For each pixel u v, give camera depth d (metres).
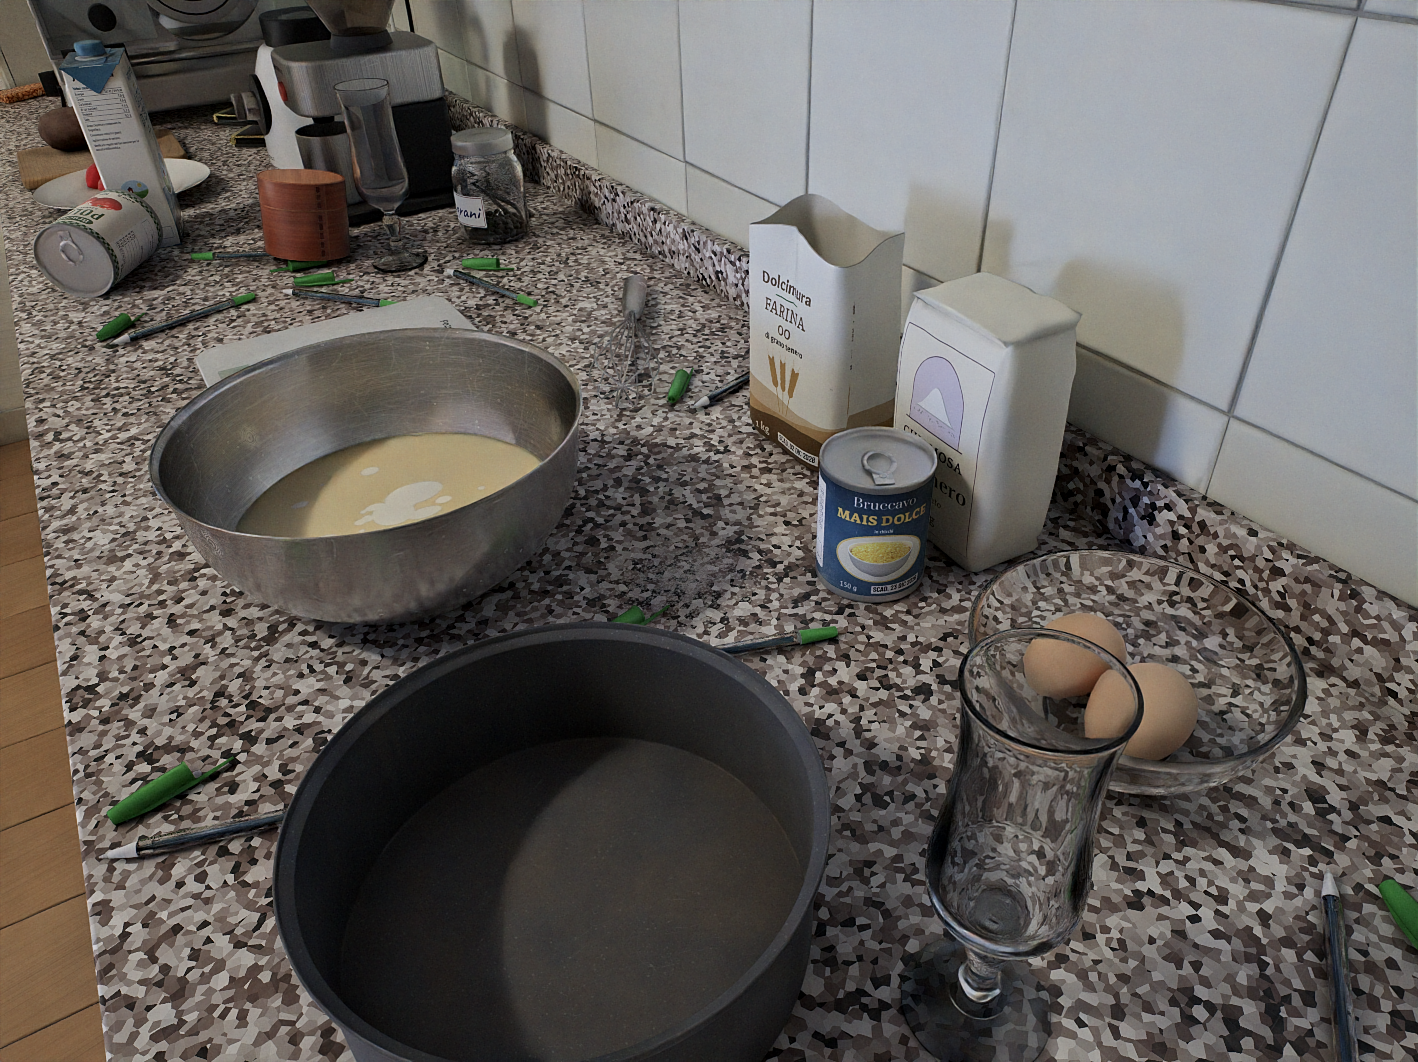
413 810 0.474
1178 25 0.509
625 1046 0.384
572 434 0.571
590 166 1.147
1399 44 0.430
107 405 0.820
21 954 1.420
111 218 1.004
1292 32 0.464
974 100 0.639
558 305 0.957
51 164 1.346
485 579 0.550
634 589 0.610
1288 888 0.433
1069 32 0.564
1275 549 0.542
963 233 0.686
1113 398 0.623
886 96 0.706
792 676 0.546
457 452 0.680
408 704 0.447
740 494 0.689
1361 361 0.487
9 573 2.139
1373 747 0.494
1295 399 0.522
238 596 0.615
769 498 0.684
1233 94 0.497
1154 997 0.396
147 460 0.749
